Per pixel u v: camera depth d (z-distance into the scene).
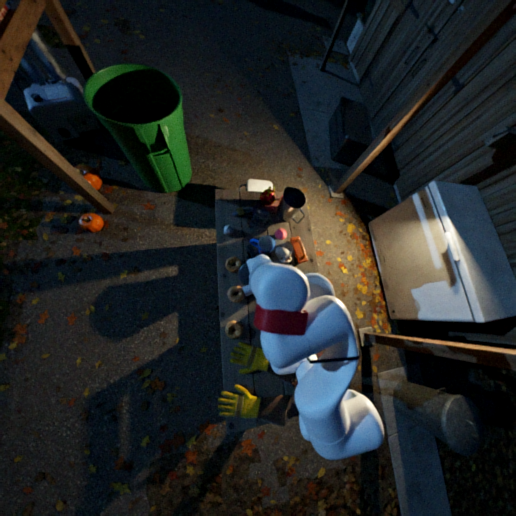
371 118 2.857
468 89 1.671
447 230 1.405
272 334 0.238
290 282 0.233
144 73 1.269
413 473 1.645
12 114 0.817
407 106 1.286
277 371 0.562
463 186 1.551
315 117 2.603
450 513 1.619
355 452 0.305
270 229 1.084
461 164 1.786
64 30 1.135
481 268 1.334
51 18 1.076
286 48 2.913
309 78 2.826
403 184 2.425
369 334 1.794
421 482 1.638
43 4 1.000
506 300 1.311
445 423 1.293
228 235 1.021
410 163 2.307
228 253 0.995
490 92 1.516
